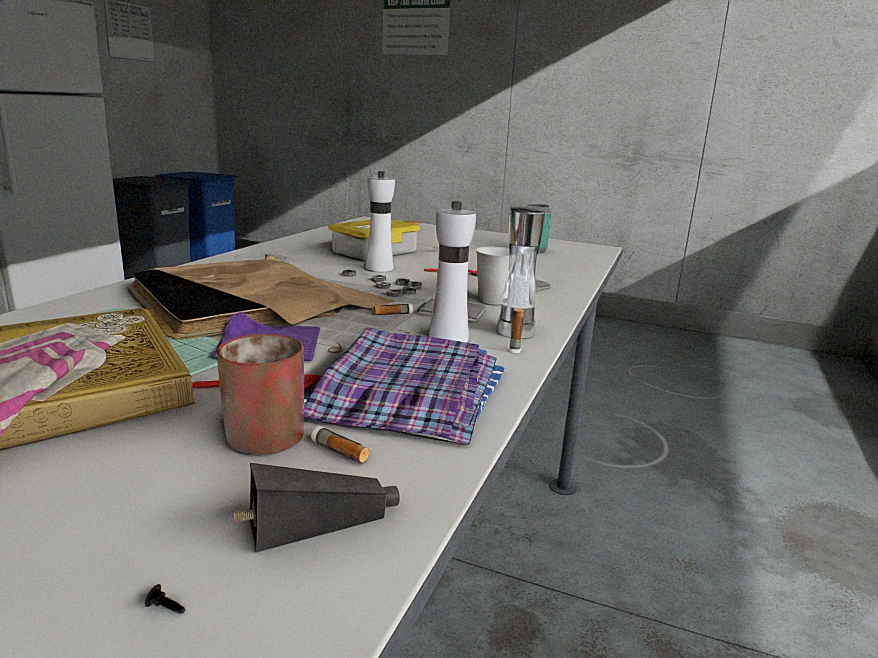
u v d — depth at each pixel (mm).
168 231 3350
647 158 3151
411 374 694
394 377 684
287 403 551
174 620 372
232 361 527
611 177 3248
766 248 3060
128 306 946
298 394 563
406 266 1286
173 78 3695
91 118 2547
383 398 640
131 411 593
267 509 426
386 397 642
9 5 2144
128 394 586
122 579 402
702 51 2908
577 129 3241
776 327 3148
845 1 2630
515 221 847
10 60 2187
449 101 3460
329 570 423
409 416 618
